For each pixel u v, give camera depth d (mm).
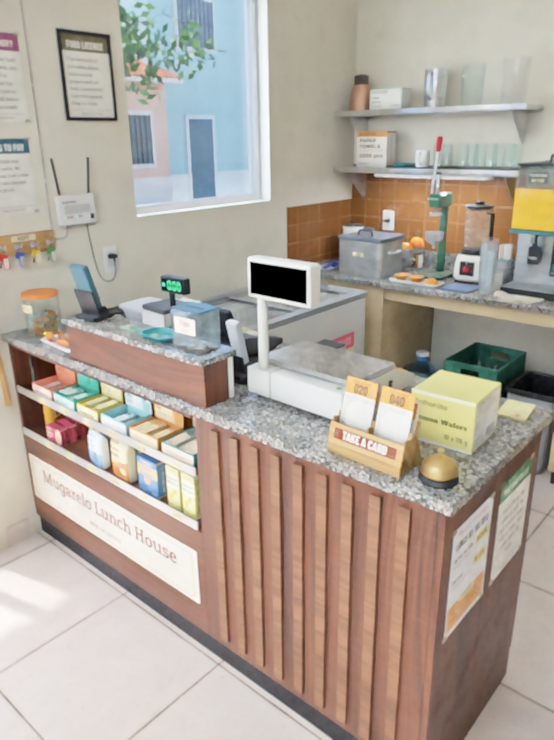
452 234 3636
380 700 1593
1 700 1935
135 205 2789
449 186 3570
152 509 2081
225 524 1831
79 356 2112
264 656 1880
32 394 2449
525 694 1926
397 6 3498
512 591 1838
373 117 3776
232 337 1899
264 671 1902
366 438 1412
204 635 2101
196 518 1956
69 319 2080
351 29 3655
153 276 2950
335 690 1702
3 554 2621
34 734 1823
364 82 3605
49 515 2652
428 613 1409
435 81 3291
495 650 1835
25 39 2275
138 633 2189
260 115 3330
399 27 3522
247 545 1788
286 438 1554
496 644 1829
